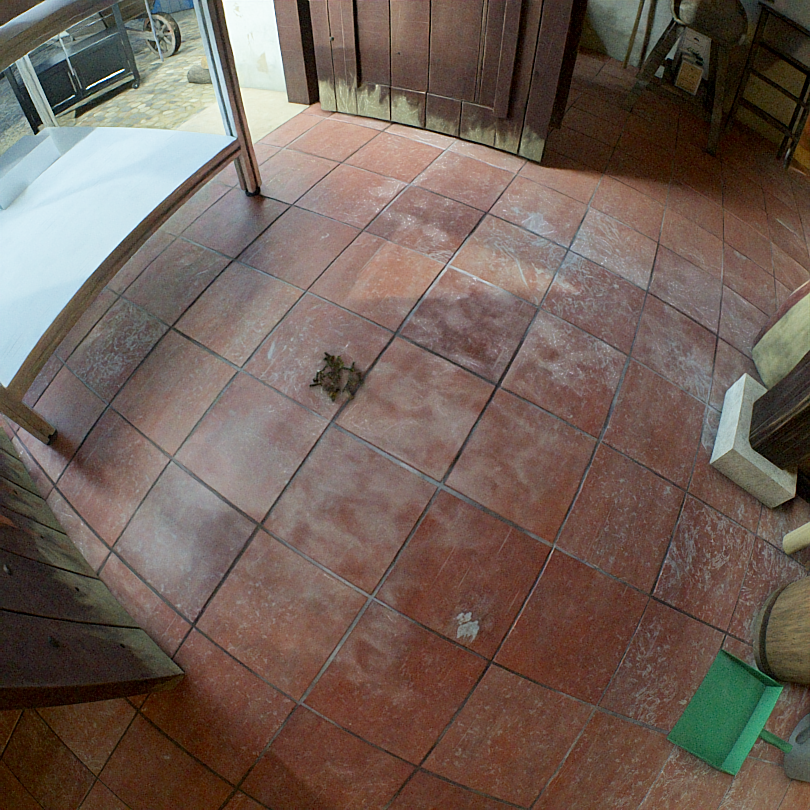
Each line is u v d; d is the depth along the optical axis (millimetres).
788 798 467
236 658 748
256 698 712
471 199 1256
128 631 681
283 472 910
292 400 981
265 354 1030
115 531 850
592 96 1672
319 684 729
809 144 1909
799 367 665
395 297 1093
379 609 793
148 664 624
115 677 495
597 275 1130
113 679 485
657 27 1660
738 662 672
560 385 985
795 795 464
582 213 1243
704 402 963
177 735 663
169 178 1002
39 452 928
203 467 915
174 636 759
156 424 959
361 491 892
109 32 1548
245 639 764
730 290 1129
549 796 602
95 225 943
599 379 991
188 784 613
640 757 617
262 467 915
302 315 1074
